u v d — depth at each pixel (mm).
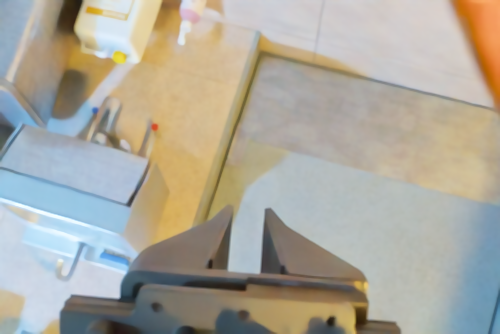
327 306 136
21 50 1654
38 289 1890
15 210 1747
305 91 2046
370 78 2043
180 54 1990
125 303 146
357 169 1989
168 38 2003
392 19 1724
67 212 1568
